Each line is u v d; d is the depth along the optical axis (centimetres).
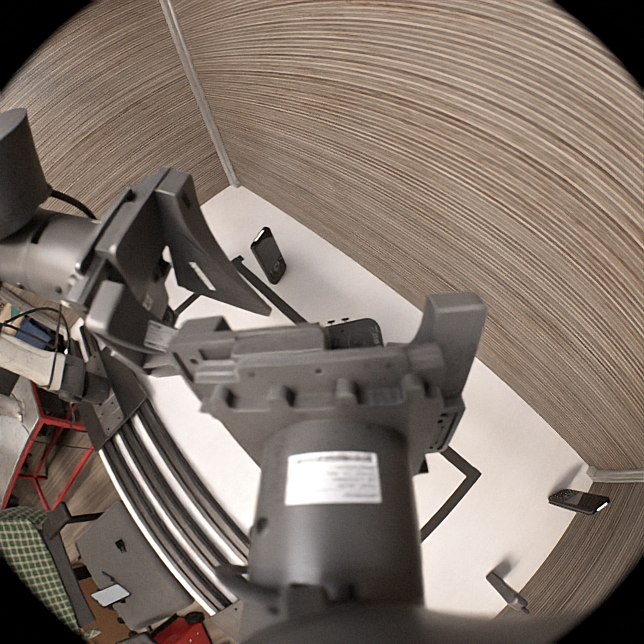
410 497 7.2
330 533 5.6
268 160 53.1
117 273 10.7
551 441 38.7
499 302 34.0
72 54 19.8
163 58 35.0
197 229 14.1
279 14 20.5
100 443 42.7
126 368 49.3
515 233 24.8
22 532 37.6
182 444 45.7
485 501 36.6
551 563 26.3
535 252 24.1
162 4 23.5
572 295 22.9
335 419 8.3
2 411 63.1
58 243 10.0
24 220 8.1
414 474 11.8
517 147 17.8
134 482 41.5
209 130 57.1
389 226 41.8
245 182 71.1
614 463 27.5
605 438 27.8
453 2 10.3
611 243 15.5
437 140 24.0
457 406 10.9
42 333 95.5
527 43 9.5
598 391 25.8
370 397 8.0
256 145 51.6
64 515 50.7
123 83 33.3
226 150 63.7
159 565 60.5
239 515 39.7
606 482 29.0
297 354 7.7
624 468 25.3
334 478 6.8
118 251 9.5
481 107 17.5
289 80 30.5
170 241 14.5
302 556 5.2
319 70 26.0
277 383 8.1
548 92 11.7
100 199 48.2
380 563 5.1
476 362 47.2
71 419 131.5
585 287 20.8
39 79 18.2
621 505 21.4
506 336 37.1
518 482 36.8
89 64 24.4
